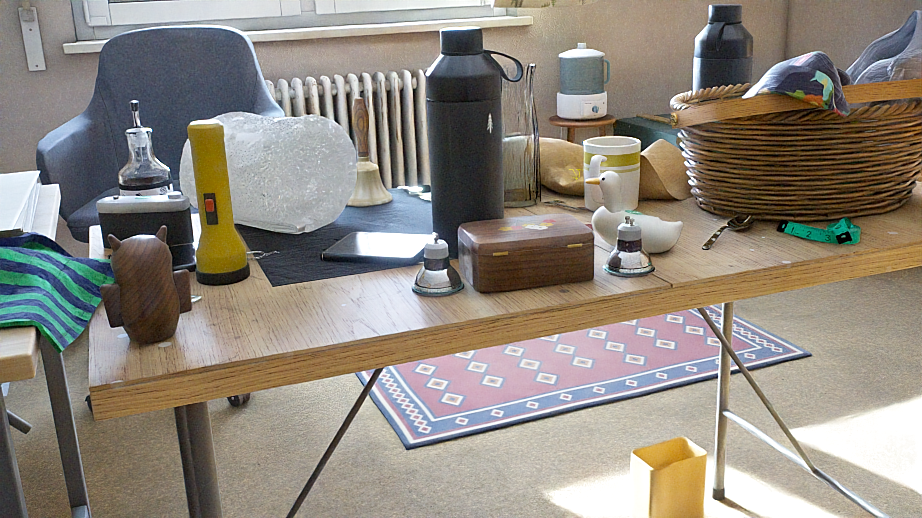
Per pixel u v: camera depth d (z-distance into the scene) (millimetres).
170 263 893
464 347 930
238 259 1063
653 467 1819
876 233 1155
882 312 2828
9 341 806
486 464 2049
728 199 1235
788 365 2486
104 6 3094
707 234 1179
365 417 2289
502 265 987
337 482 2000
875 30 3565
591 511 1856
